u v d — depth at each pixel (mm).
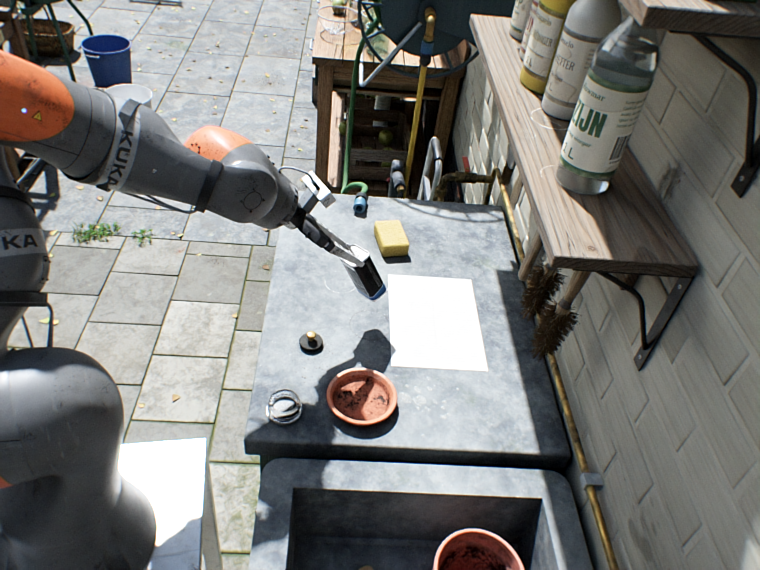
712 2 655
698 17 638
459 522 1227
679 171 938
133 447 1231
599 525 1057
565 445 1247
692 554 845
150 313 2601
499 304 1534
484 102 2214
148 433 2183
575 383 1268
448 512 1205
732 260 800
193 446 1244
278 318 1428
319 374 1319
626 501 1028
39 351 835
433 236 1711
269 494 1131
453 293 1546
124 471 1192
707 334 839
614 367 1099
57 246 2851
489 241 1719
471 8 1748
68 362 834
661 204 961
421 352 1391
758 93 776
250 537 1949
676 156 949
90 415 822
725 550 779
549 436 1259
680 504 878
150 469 1200
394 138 3285
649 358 984
